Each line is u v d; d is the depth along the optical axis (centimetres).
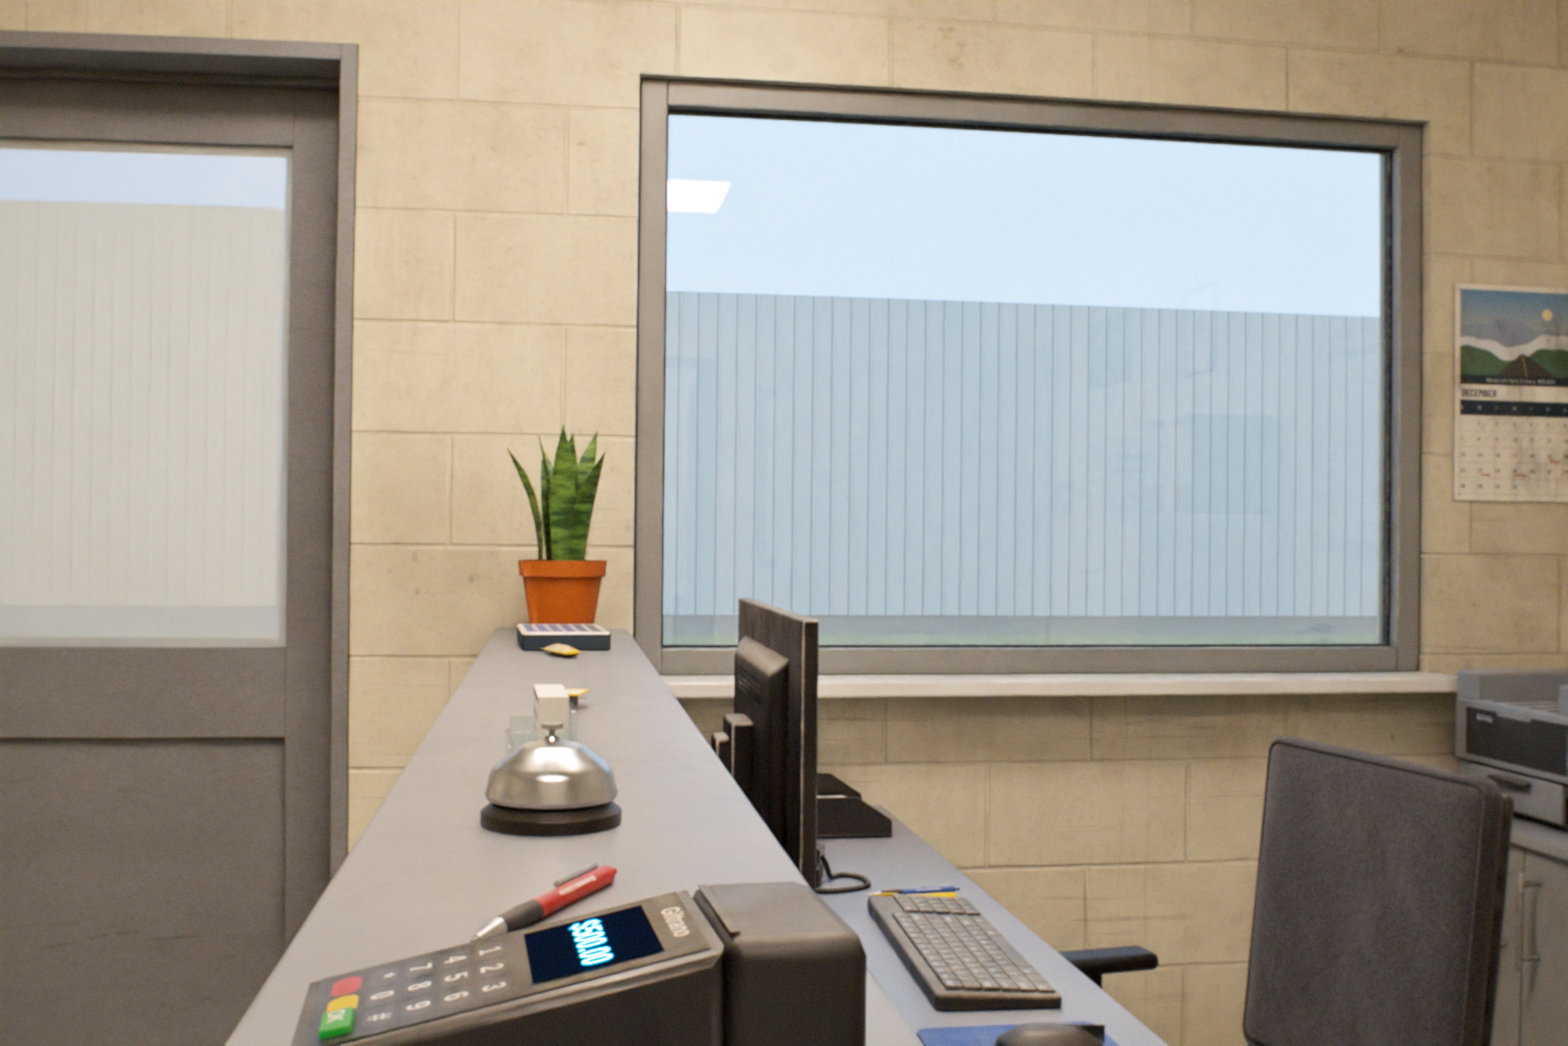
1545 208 305.7
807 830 150.8
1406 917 176.8
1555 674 286.1
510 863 79.4
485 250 275.1
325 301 286.3
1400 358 303.7
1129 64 292.8
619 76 278.6
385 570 272.5
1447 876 170.8
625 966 44.4
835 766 284.3
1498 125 304.3
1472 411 302.6
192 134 282.8
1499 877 169.5
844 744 284.5
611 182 278.4
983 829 288.4
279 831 286.3
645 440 281.7
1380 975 179.4
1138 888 292.8
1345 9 299.4
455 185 274.3
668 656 282.3
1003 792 288.9
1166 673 296.5
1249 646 301.9
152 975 282.8
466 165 274.6
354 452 271.7
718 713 281.1
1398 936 177.8
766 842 85.7
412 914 68.4
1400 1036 174.5
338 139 286.6
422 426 273.4
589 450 263.2
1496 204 304.1
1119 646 298.0
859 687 274.7
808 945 45.1
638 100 279.1
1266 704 296.7
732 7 281.6
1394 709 300.6
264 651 284.6
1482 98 303.7
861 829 251.3
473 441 274.7
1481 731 281.7
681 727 136.4
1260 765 296.5
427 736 128.3
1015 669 291.9
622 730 133.8
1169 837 293.7
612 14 278.4
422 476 273.4
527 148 276.2
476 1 274.9
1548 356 305.1
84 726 279.8
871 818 251.6
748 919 46.9
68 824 280.7
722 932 46.2
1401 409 303.6
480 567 274.9
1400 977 176.2
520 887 74.0
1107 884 291.9
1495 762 277.4
